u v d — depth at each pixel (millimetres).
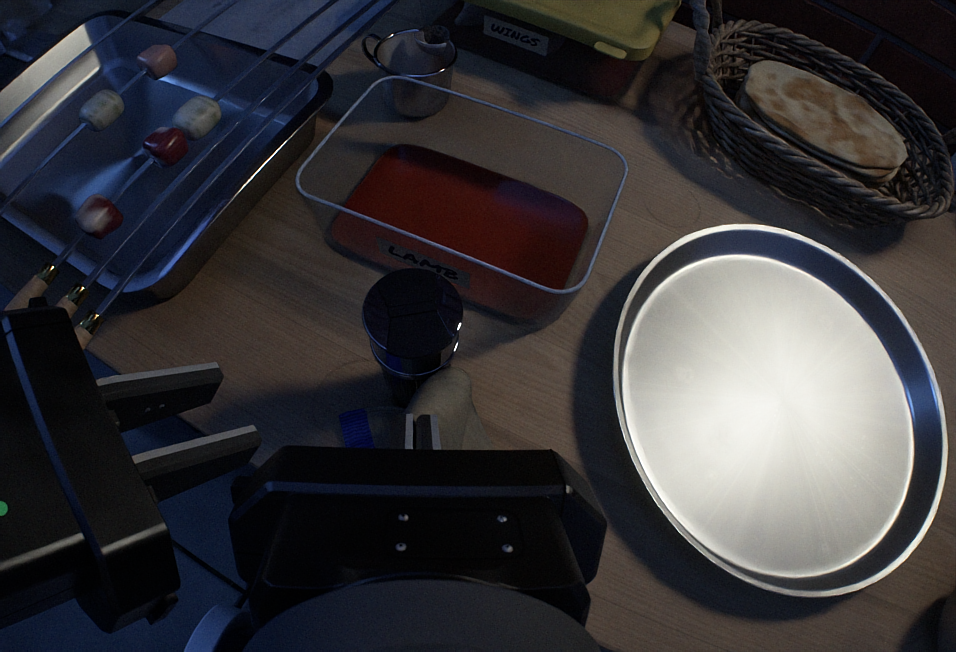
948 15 465
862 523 347
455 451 179
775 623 315
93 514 134
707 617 318
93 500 136
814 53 530
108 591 130
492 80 537
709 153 511
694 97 551
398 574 116
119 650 860
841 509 352
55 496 131
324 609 94
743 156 484
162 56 434
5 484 123
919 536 318
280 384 375
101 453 147
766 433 378
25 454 132
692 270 440
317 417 366
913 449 375
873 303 422
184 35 467
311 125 451
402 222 438
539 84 539
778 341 415
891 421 387
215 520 1002
